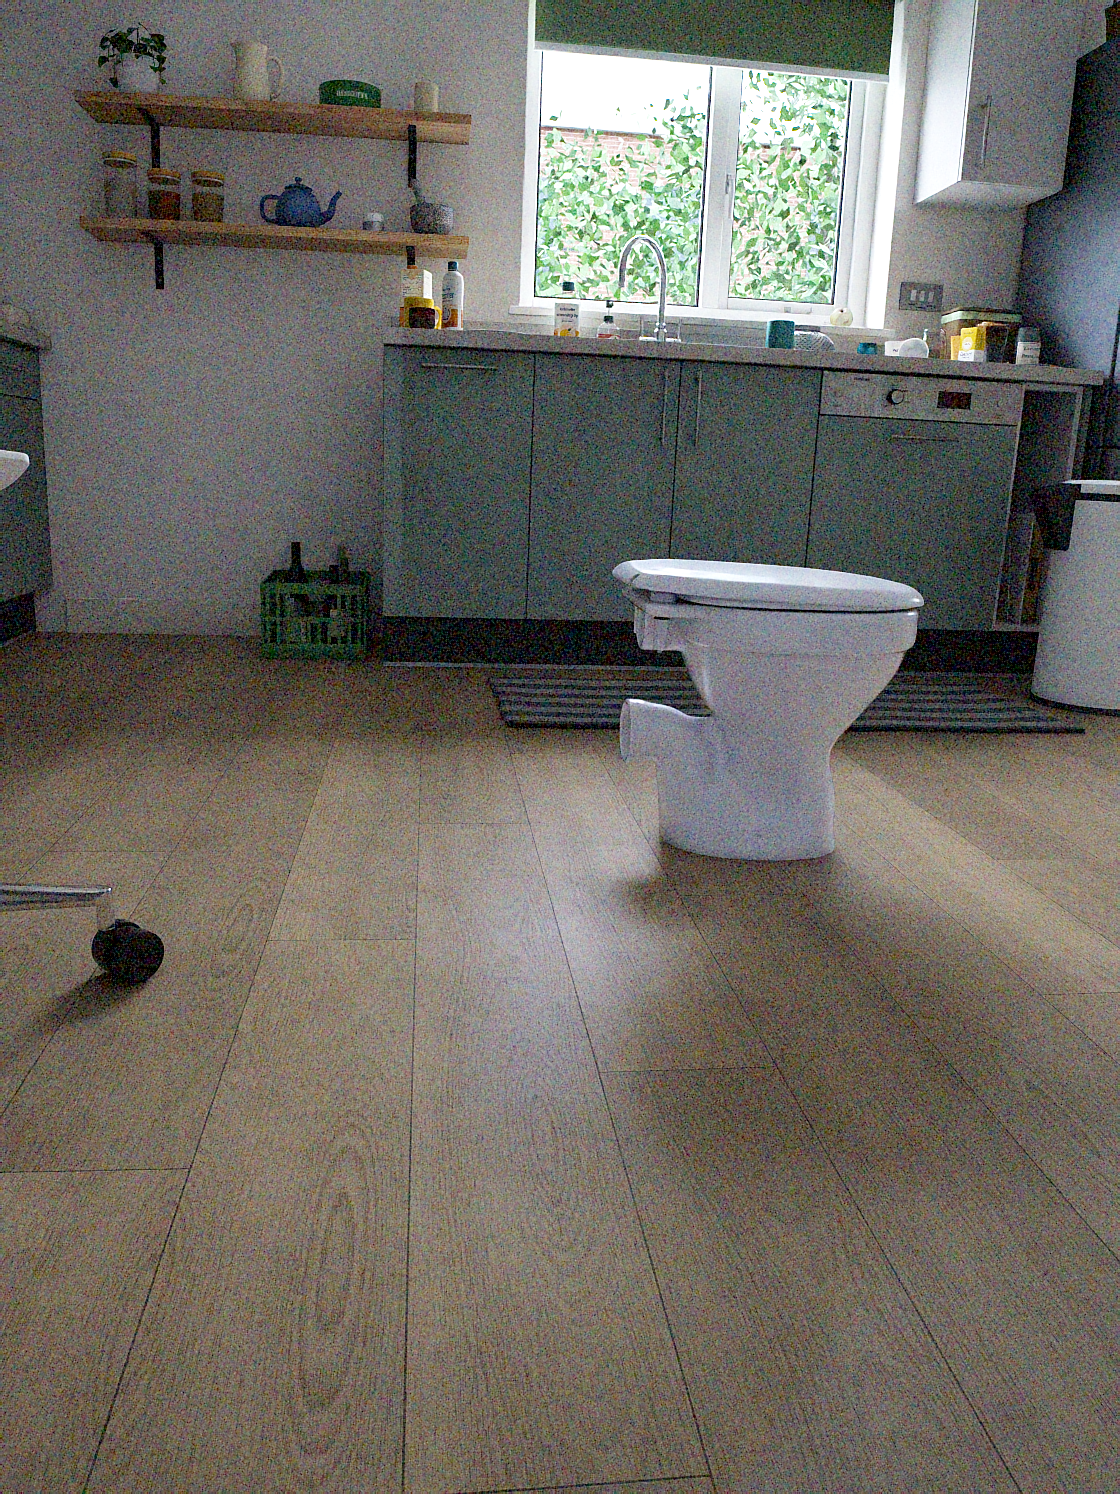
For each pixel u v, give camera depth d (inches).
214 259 127.73
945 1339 28.70
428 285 118.92
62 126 122.27
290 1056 41.45
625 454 116.61
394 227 129.16
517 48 125.79
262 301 129.51
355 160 126.82
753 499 119.41
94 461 131.77
